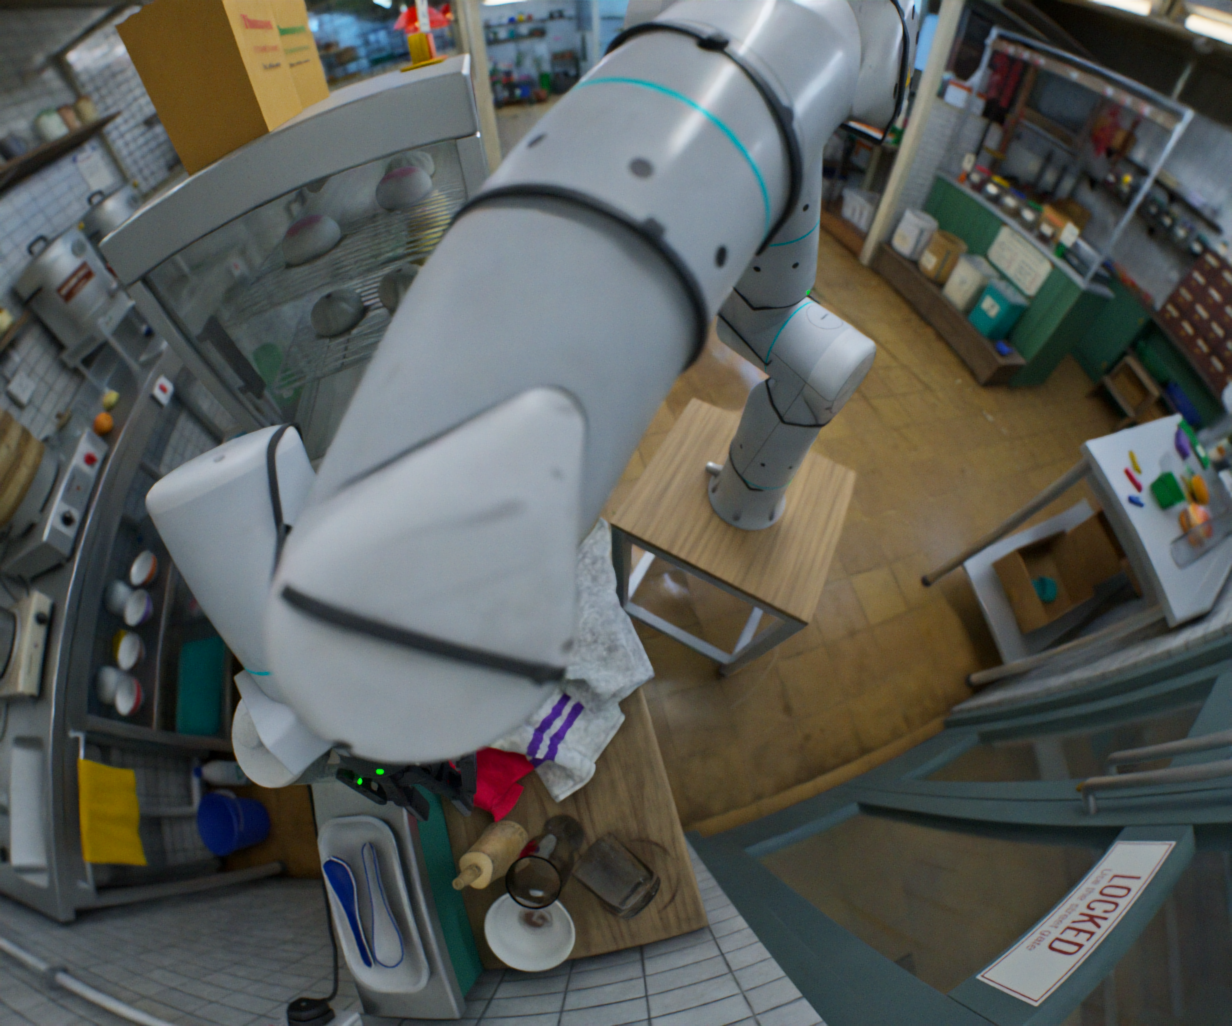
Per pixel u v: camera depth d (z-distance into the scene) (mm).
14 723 367
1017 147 1419
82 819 368
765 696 1272
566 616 132
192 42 91
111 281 684
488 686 125
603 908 458
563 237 101
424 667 111
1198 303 985
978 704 1072
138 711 730
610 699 570
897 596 1405
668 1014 283
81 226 492
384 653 104
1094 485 777
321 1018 223
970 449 1723
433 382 104
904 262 2166
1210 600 381
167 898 550
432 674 113
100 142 530
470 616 113
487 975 417
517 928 434
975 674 1208
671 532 803
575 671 570
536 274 102
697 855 808
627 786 535
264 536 174
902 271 2218
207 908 562
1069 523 1283
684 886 470
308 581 89
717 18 89
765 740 1211
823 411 500
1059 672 853
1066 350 1703
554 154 99
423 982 297
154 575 893
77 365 716
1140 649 557
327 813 391
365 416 107
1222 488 573
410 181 375
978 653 1288
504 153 3747
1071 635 1163
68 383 714
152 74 91
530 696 135
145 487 1119
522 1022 298
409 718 115
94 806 411
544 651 130
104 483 676
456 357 104
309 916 637
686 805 1133
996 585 1178
